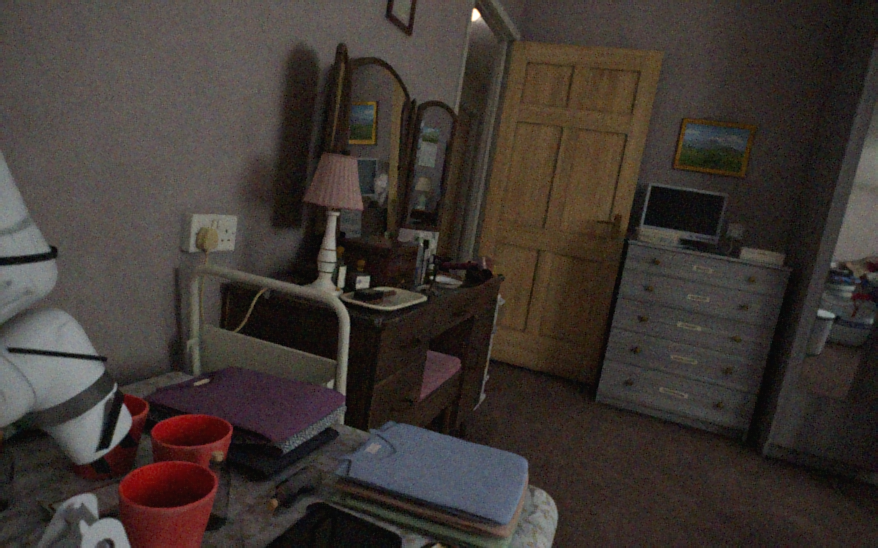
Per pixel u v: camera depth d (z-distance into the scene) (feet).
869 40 8.383
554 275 11.650
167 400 3.028
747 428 9.720
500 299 8.539
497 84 11.699
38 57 2.938
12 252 1.587
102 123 3.350
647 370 10.177
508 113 11.577
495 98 11.743
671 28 10.834
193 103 3.967
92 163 3.342
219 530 2.418
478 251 12.250
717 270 9.621
